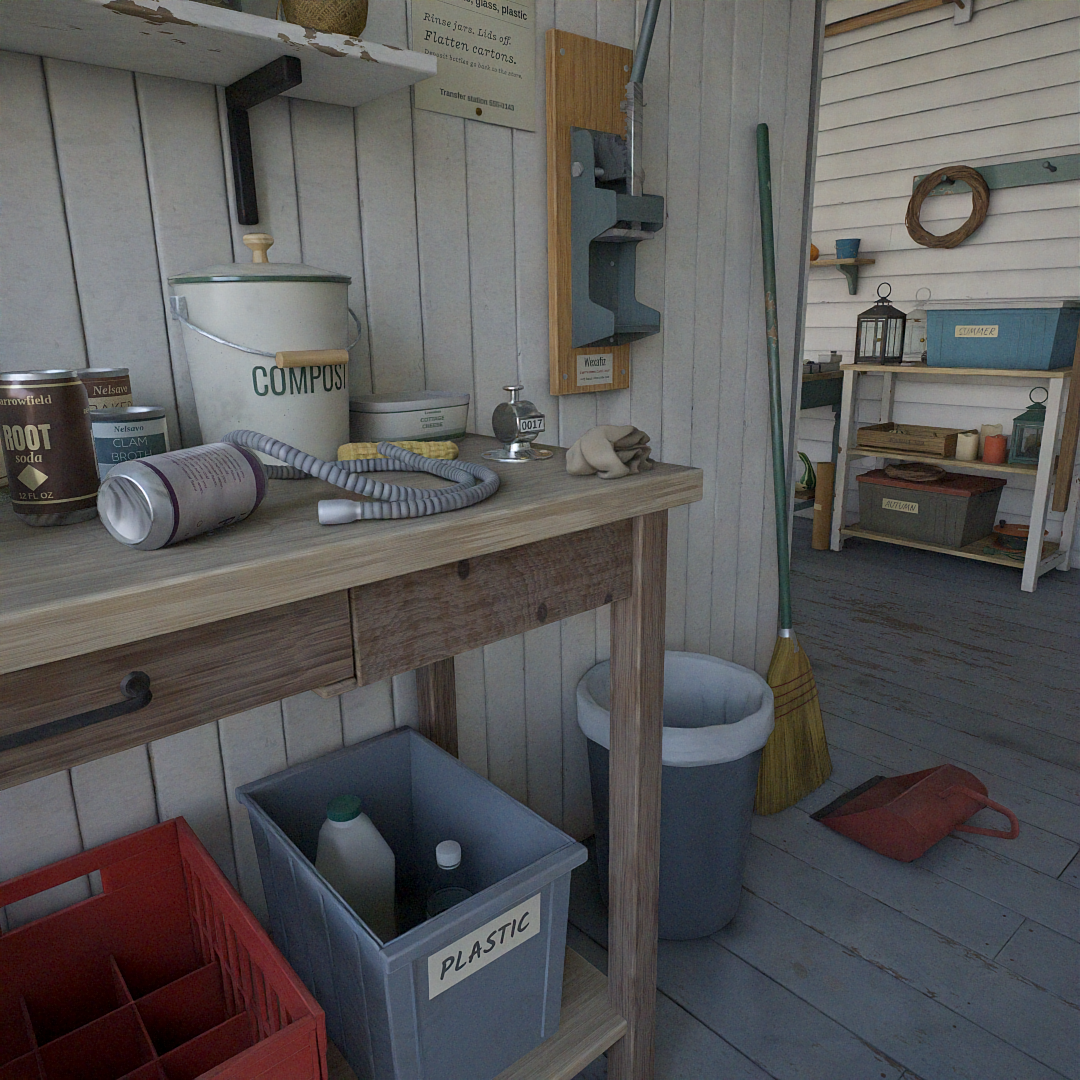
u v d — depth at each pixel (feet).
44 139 2.792
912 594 9.992
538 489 2.548
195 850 3.190
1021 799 5.797
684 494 2.800
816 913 4.734
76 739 1.775
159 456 1.966
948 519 10.723
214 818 3.661
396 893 3.678
